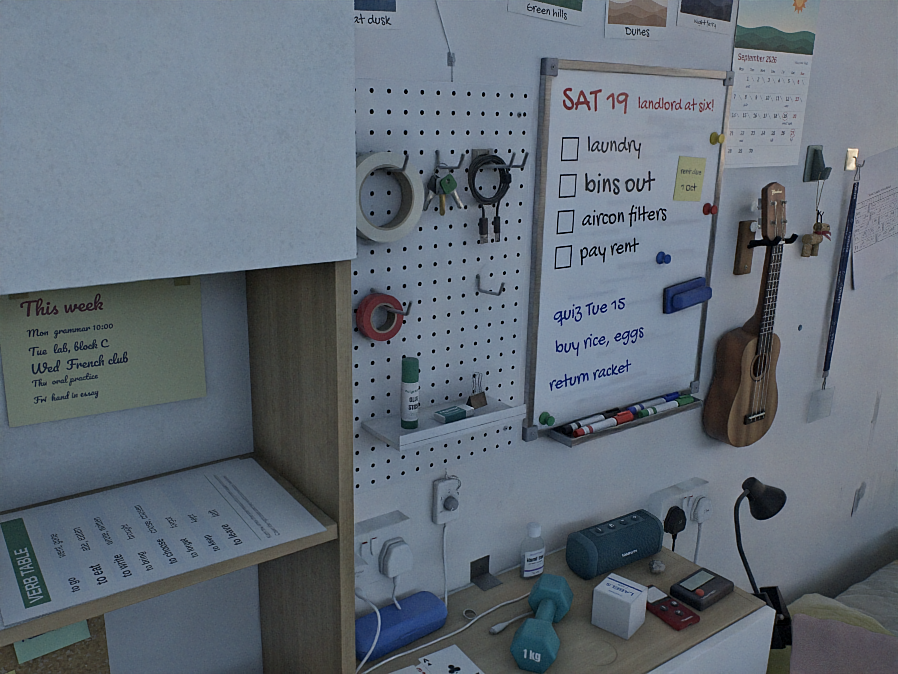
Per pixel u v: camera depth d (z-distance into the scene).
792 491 1.927
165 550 0.787
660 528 1.401
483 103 1.101
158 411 0.938
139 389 0.914
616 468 1.502
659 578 1.355
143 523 0.836
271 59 0.671
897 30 1.722
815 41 1.557
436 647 1.169
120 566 0.758
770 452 1.823
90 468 0.907
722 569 1.819
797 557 2.024
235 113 0.663
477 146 1.112
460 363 1.186
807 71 1.557
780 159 1.572
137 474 0.941
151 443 0.942
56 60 0.578
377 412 1.118
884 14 1.678
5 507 0.863
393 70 1.033
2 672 0.899
